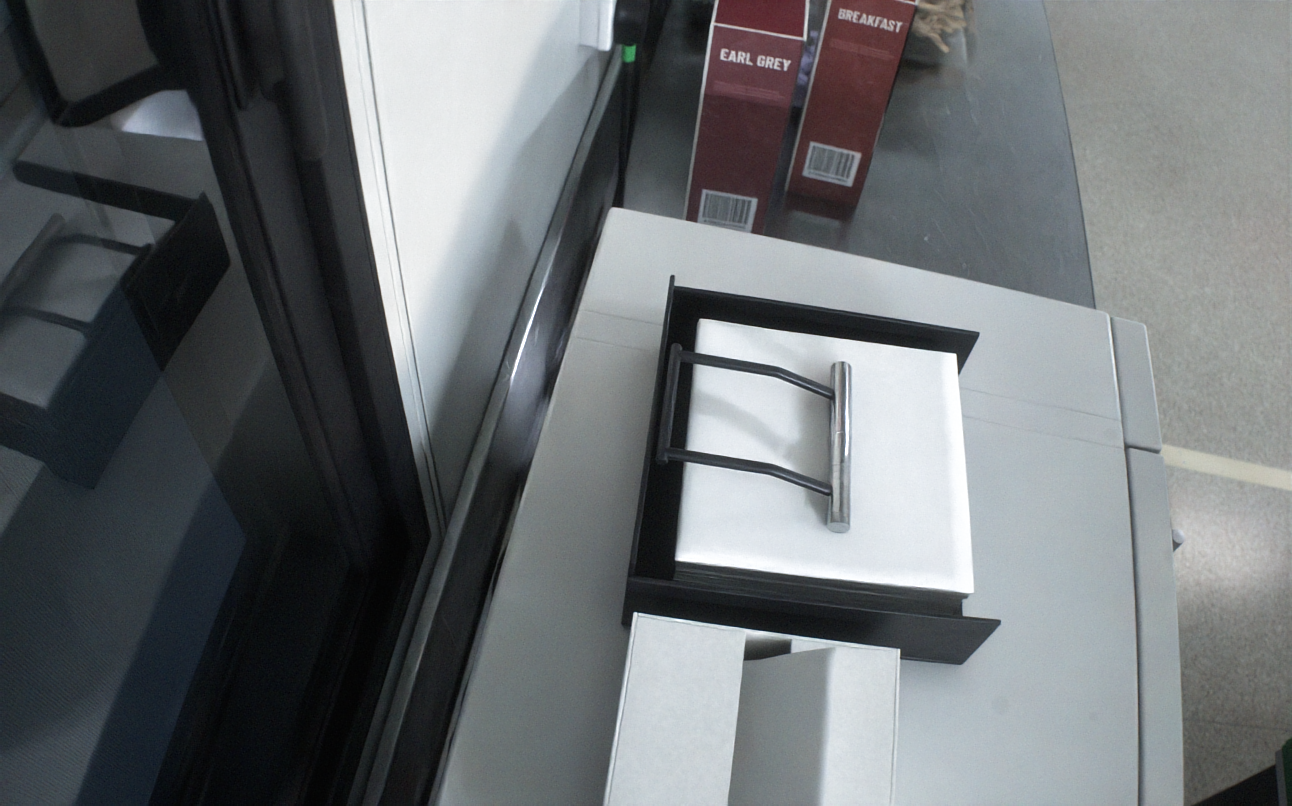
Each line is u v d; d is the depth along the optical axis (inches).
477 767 18.57
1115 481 23.43
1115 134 109.12
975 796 18.78
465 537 29.17
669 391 20.30
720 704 17.70
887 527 19.92
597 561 21.35
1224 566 76.62
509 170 27.85
